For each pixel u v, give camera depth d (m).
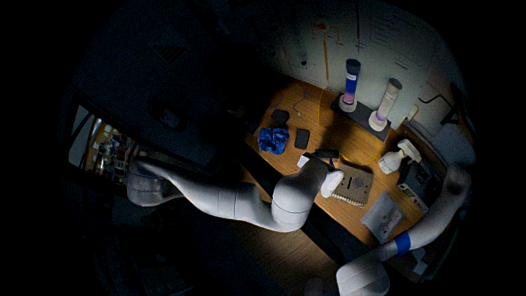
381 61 0.223
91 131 1.659
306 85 0.738
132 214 1.260
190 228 1.645
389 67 0.214
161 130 1.185
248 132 0.732
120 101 0.684
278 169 0.611
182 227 1.704
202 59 1.067
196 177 0.208
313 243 0.564
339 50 0.315
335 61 0.370
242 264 1.205
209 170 1.905
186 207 1.818
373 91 0.338
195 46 0.927
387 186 0.388
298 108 0.695
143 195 0.182
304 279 0.479
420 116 0.263
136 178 0.179
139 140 1.016
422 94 0.202
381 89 0.301
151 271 0.888
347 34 0.239
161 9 0.436
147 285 0.598
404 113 0.271
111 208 0.855
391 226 0.305
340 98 0.443
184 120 1.220
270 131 0.671
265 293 0.943
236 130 0.795
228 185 0.205
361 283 0.088
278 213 0.200
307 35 0.348
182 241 1.602
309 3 0.207
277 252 0.607
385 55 0.196
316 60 0.435
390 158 0.345
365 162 0.469
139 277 0.613
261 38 0.514
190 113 1.344
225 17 0.591
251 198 0.195
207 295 1.066
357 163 0.483
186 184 0.194
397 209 0.321
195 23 0.756
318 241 1.066
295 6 0.252
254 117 0.782
